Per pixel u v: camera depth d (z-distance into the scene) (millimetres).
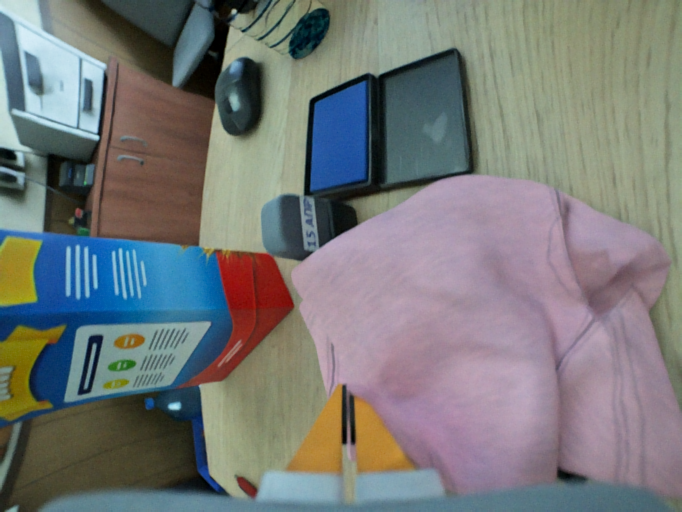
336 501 67
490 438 114
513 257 142
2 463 1210
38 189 1261
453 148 186
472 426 125
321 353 200
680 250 115
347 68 250
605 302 127
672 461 104
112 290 167
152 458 1606
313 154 249
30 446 1249
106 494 57
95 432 1401
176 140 1410
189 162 1474
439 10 194
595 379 112
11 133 1218
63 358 171
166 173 1382
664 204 119
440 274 138
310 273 187
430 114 196
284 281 285
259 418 306
